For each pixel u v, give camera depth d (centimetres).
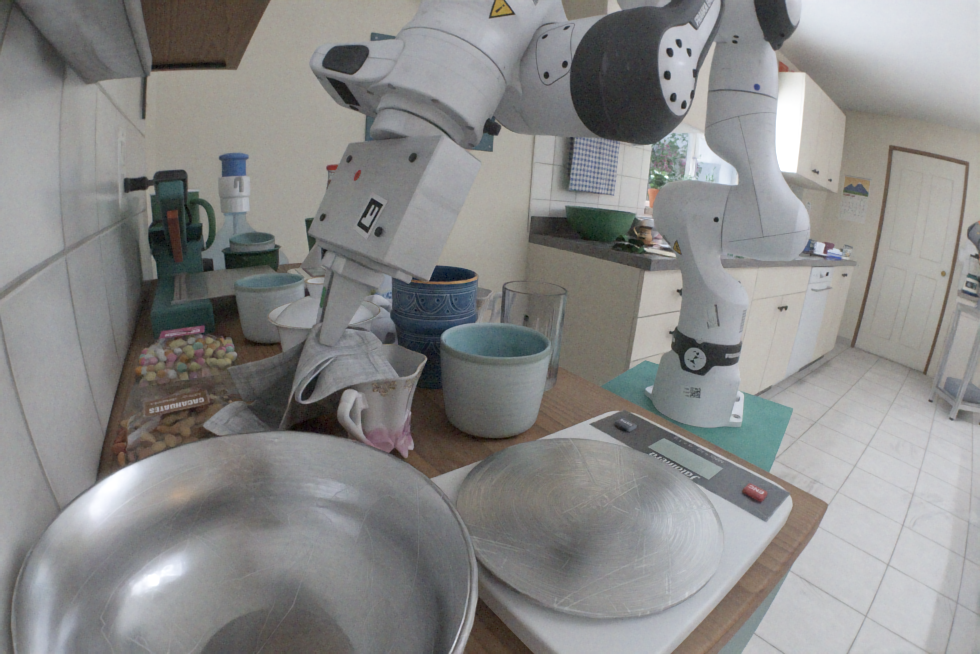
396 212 25.1
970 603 100.4
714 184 64.6
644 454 29.7
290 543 20.0
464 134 29.7
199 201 75.0
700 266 66.5
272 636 16.8
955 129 267.3
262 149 117.5
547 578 19.3
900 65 206.1
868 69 237.5
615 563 20.3
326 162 130.3
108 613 12.9
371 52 25.9
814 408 258.7
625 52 25.0
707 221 63.9
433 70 25.2
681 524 23.0
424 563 17.5
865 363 357.3
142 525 16.1
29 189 16.2
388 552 19.2
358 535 20.1
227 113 107.6
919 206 321.2
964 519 145.6
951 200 292.3
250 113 111.5
